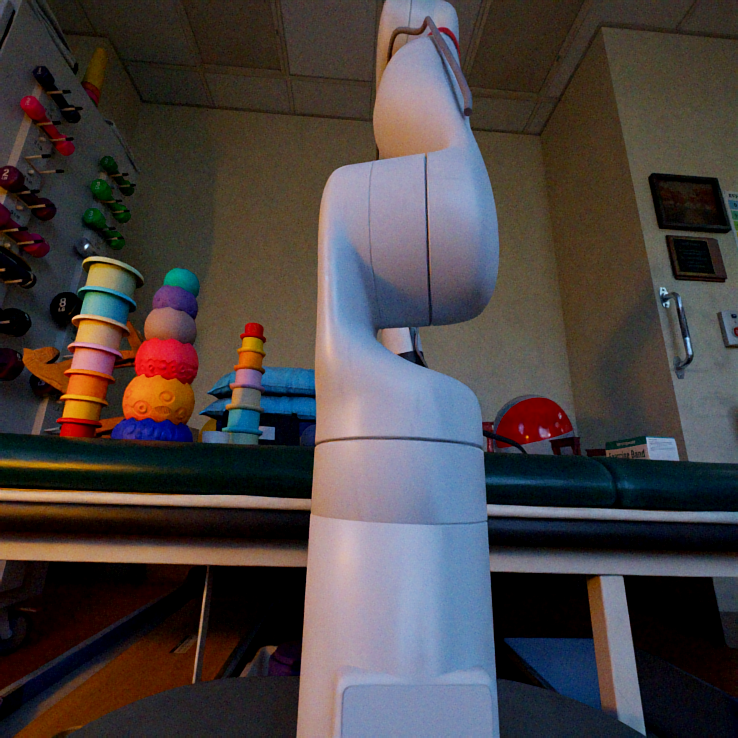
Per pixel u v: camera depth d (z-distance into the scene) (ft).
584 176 7.464
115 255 4.868
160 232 7.980
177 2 6.982
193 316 2.177
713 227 5.880
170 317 2.014
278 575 4.426
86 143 4.271
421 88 0.939
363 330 0.608
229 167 8.530
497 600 5.894
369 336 0.604
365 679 0.431
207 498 1.377
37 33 3.571
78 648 2.369
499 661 3.787
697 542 1.440
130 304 2.297
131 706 1.000
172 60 7.965
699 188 6.138
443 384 0.547
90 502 1.355
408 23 1.495
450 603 0.467
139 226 7.988
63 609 4.824
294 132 8.909
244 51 7.742
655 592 5.375
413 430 0.512
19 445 1.420
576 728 0.973
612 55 6.927
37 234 3.471
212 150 8.628
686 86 6.826
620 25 7.091
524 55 7.638
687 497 1.479
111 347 2.125
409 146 0.978
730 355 5.404
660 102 6.678
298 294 7.788
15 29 3.344
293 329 7.574
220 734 0.901
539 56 7.646
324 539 0.524
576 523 1.431
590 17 7.003
